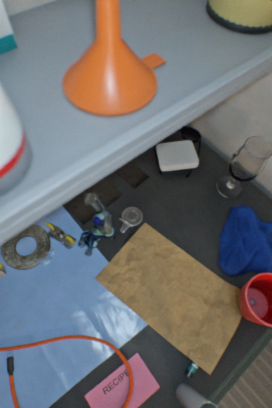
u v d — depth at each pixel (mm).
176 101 297
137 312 579
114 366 530
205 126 823
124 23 366
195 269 631
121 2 393
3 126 186
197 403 387
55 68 314
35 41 337
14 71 308
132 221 680
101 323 566
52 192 223
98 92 270
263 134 673
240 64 336
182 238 668
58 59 322
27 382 509
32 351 534
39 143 260
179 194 728
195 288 610
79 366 526
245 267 617
